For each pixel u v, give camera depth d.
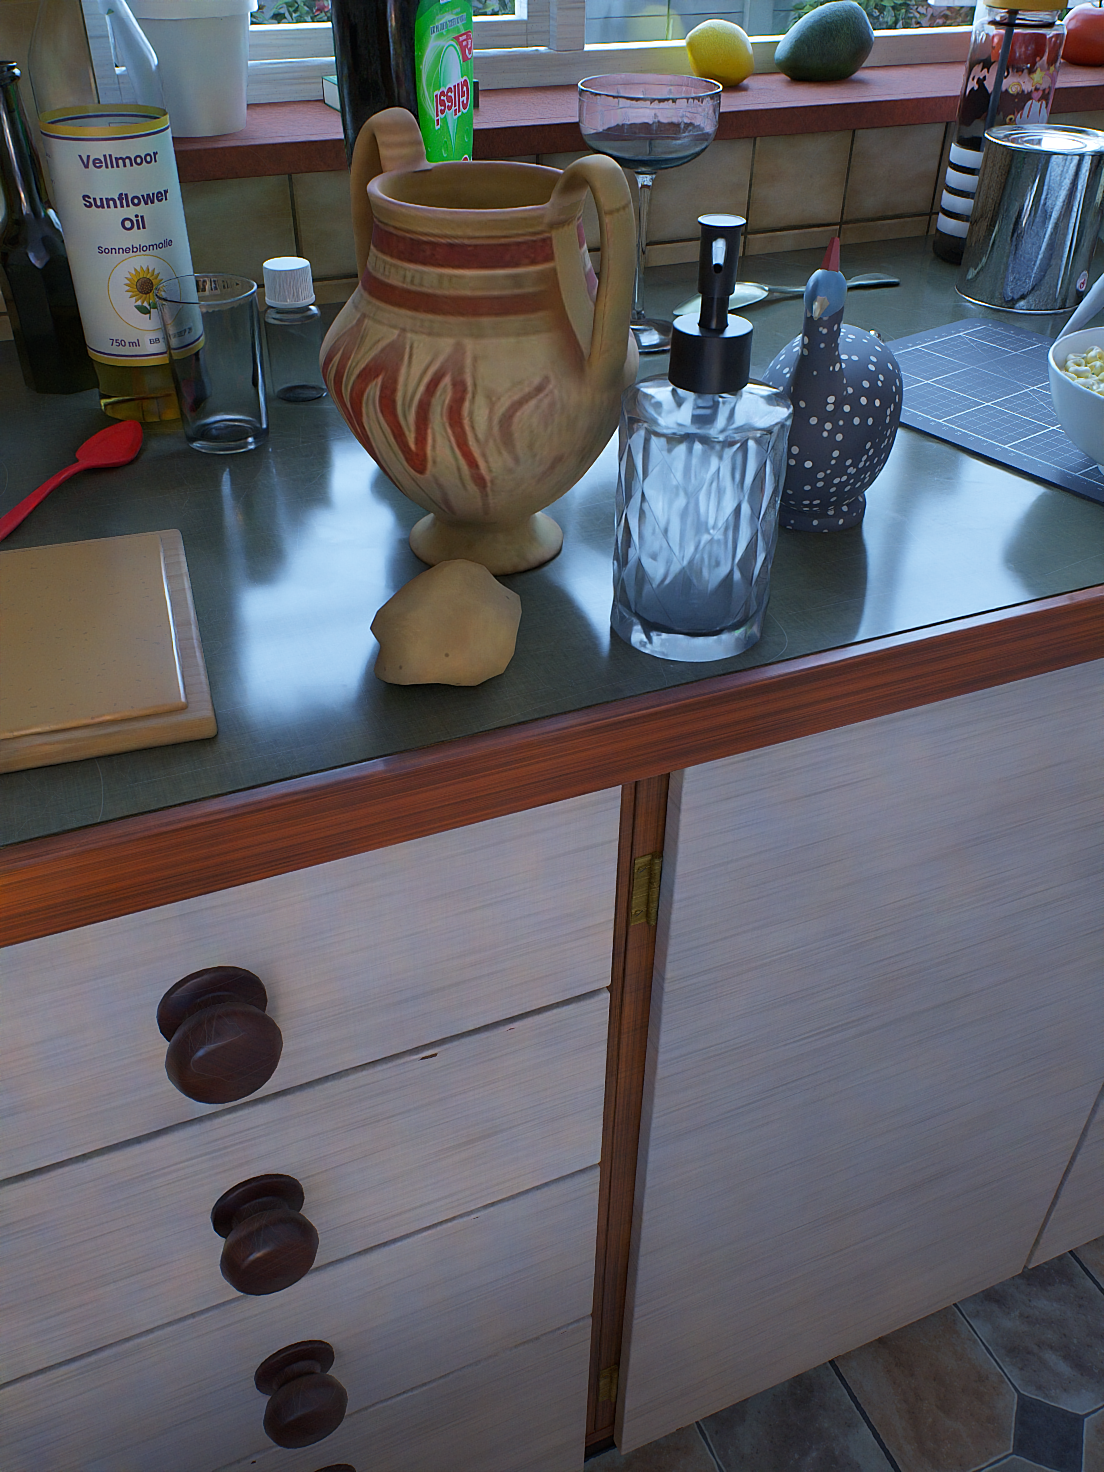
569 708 0.534
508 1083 0.696
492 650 0.522
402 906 0.585
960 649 0.596
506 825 0.583
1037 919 0.828
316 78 1.016
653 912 0.682
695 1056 0.756
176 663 0.534
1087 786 0.762
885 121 1.064
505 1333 0.854
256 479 0.716
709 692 0.547
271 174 0.895
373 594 0.611
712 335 0.497
